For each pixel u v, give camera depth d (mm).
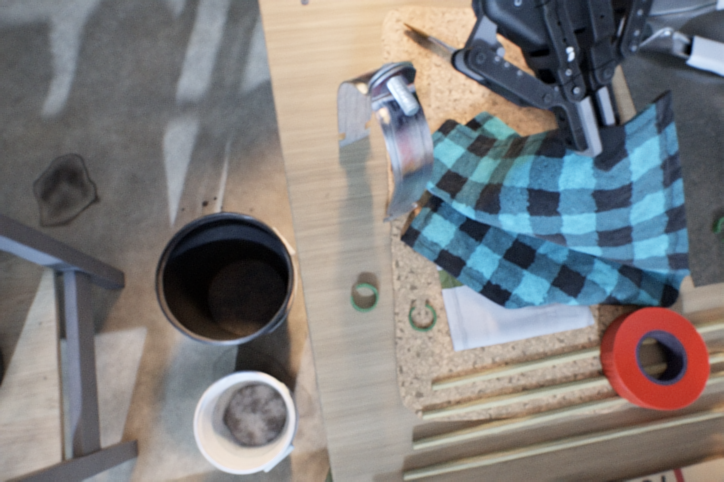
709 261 411
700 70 456
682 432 377
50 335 925
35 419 889
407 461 355
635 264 367
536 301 372
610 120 264
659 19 415
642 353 389
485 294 376
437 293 382
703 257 411
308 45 428
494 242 387
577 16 235
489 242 386
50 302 939
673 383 358
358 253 388
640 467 368
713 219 421
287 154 402
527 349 378
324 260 384
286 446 961
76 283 972
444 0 451
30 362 911
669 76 451
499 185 348
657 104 264
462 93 426
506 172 346
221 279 1218
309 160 402
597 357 382
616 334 363
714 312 402
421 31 429
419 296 381
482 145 390
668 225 326
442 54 433
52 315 933
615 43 250
